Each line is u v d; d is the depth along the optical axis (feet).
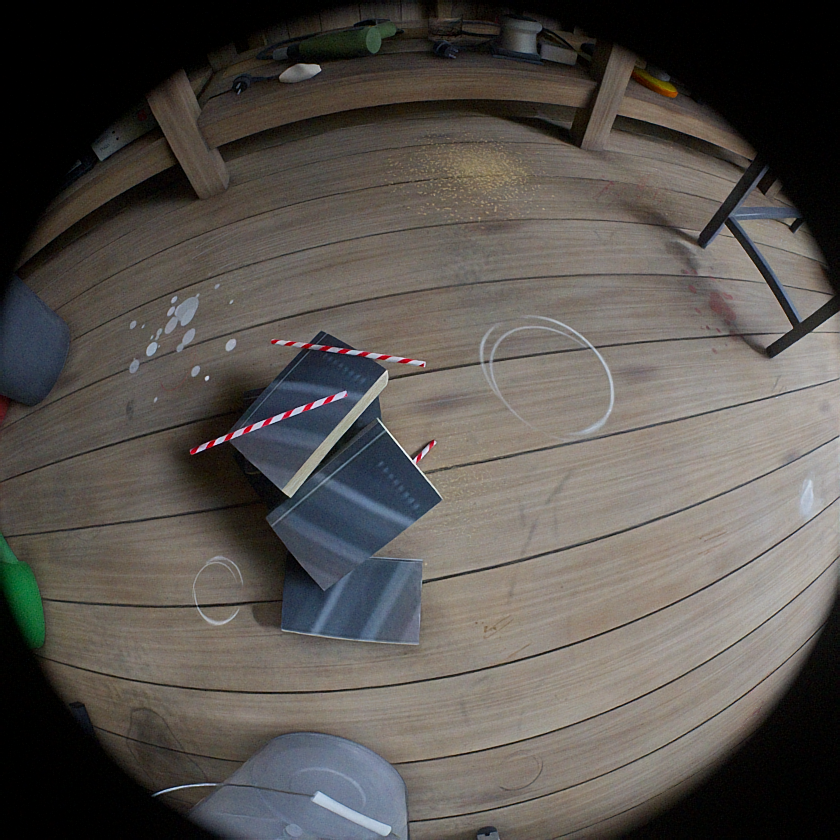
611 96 1.778
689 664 1.528
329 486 1.434
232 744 1.451
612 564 1.681
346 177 2.258
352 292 2.017
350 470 1.431
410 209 2.166
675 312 2.009
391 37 1.858
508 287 2.023
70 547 1.679
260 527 1.735
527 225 2.138
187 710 1.488
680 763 1.348
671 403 1.869
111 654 1.534
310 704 1.535
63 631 1.536
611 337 1.957
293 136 2.438
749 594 1.599
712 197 2.351
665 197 2.286
